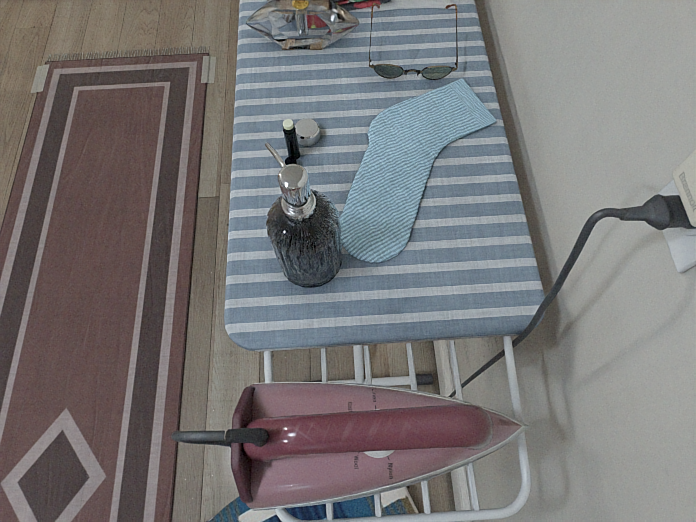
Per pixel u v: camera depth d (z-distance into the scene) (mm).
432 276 553
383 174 603
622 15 428
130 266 1508
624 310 452
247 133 639
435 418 368
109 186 1629
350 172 612
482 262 559
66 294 1472
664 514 411
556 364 608
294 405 433
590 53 485
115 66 1851
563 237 568
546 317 630
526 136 661
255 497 413
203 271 1505
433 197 595
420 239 572
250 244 572
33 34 1935
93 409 1333
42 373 1375
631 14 415
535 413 687
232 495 1246
